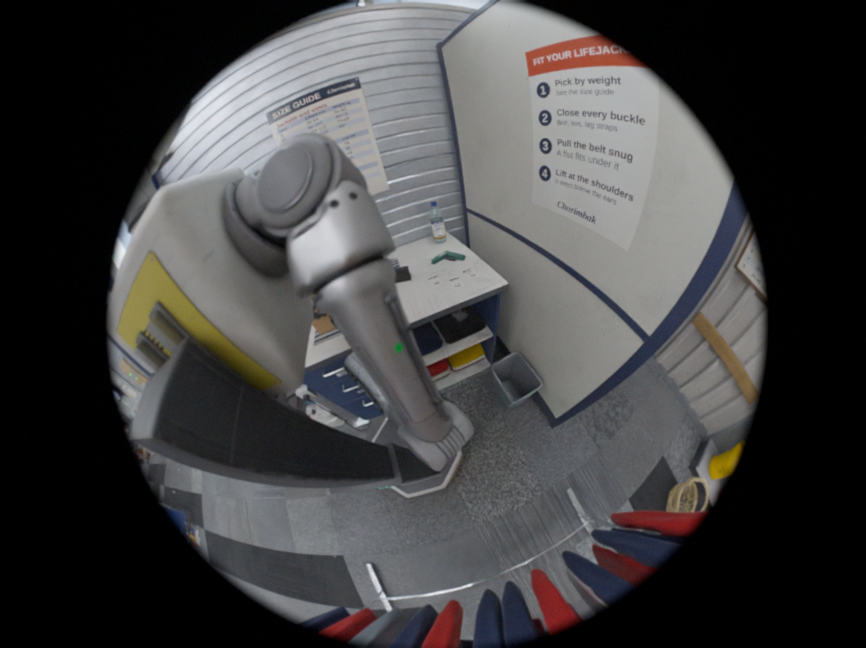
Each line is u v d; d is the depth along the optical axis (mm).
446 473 872
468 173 914
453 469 885
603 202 357
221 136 292
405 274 906
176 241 53
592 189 368
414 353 202
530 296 924
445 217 1194
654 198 213
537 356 1059
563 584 332
